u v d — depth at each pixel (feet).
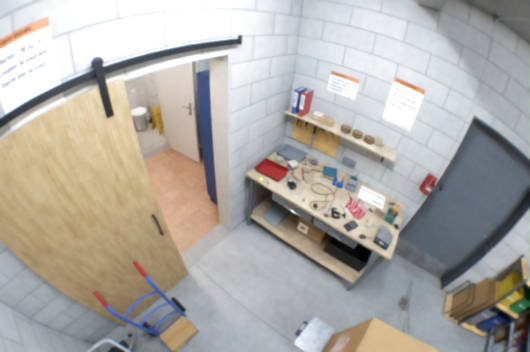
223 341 5.541
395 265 7.646
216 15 3.558
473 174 4.520
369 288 6.963
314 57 6.142
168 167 11.751
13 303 1.958
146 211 4.416
